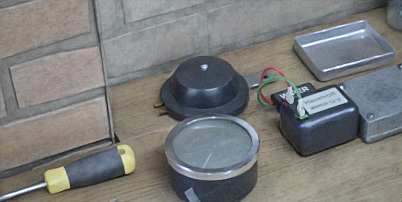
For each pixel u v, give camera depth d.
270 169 1.182
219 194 1.121
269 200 1.141
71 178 1.153
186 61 1.284
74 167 1.157
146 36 1.307
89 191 1.164
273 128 1.241
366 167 1.179
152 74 1.347
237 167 1.104
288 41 1.387
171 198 1.150
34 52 1.118
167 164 1.196
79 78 1.160
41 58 1.123
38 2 1.081
